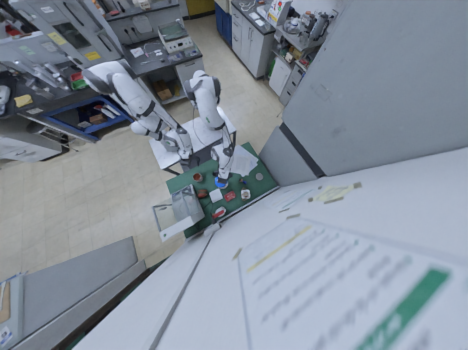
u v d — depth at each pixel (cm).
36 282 80.0
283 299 14.1
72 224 163.8
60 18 101.1
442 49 20.8
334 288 12.4
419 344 7.3
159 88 201.0
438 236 12.0
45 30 102.5
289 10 175.7
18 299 71.6
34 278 80.0
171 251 155.7
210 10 329.0
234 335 13.3
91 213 168.6
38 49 137.3
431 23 20.6
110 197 176.0
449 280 9.0
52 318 79.2
